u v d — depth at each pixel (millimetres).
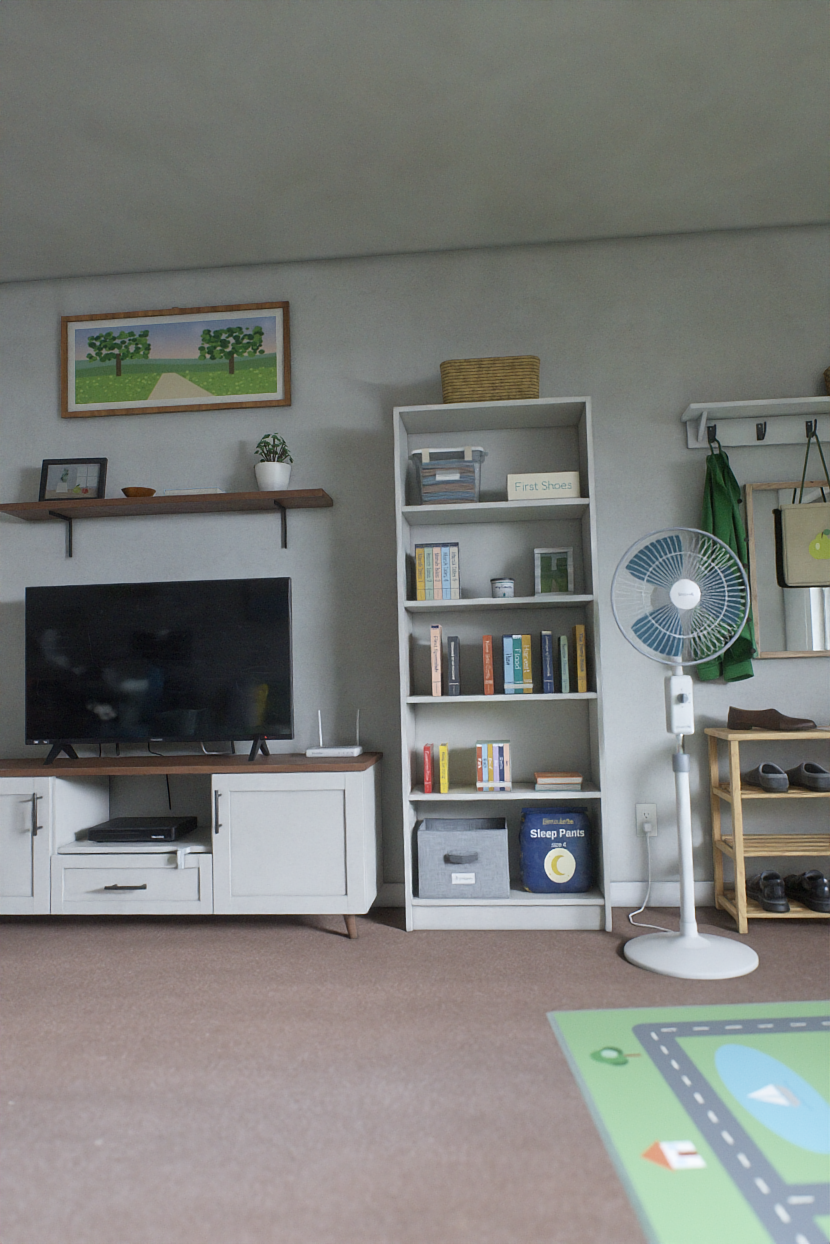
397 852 3061
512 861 2999
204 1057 1866
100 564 3226
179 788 3148
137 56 2146
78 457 3258
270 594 2940
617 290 3102
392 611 3112
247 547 3176
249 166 2617
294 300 3213
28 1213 1330
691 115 2432
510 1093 1670
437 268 3169
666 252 3093
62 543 3244
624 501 3057
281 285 3221
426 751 2812
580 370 3098
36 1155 1494
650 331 3082
